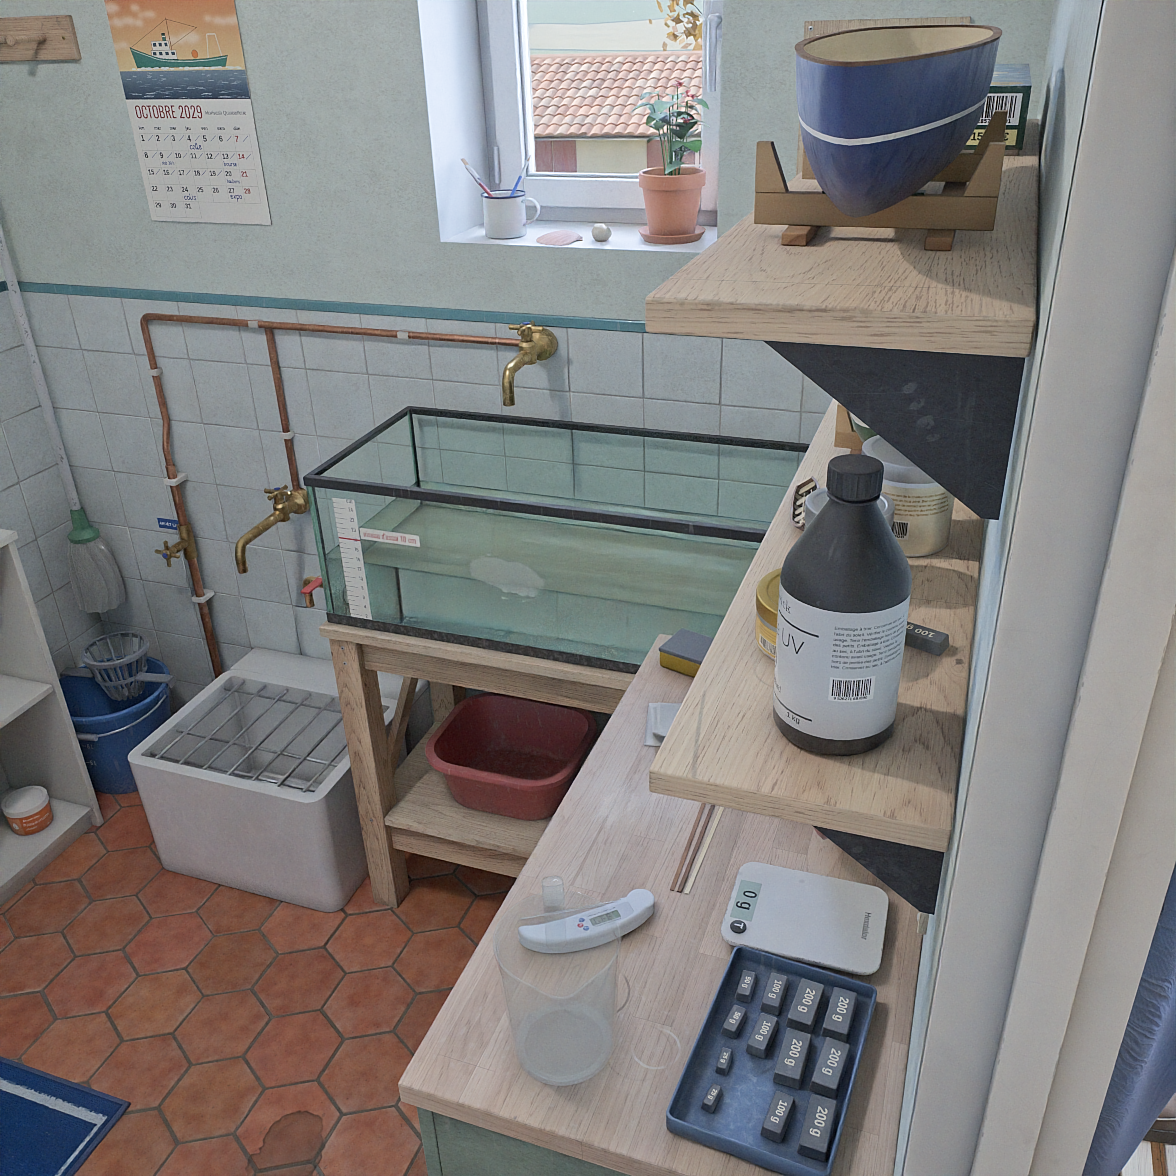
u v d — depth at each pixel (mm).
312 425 2414
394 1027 2132
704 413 2081
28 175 2372
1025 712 526
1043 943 570
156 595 2843
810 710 730
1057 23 1130
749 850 1313
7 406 2583
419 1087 1042
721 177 1876
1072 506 473
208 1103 1995
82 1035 2137
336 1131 1938
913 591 943
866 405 641
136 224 2335
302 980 2239
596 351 2098
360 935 2342
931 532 988
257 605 2733
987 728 537
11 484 2624
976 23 1645
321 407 2382
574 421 2149
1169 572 459
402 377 2278
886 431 644
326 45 2008
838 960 1138
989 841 568
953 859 629
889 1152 969
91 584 2739
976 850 573
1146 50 389
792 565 708
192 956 2306
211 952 2314
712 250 683
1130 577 465
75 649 2890
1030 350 532
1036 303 604
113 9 2116
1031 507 479
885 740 749
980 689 598
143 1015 2174
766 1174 954
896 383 629
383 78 2000
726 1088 1027
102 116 2240
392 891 2384
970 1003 623
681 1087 1017
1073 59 585
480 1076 1050
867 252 664
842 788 715
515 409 2218
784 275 618
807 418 2016
